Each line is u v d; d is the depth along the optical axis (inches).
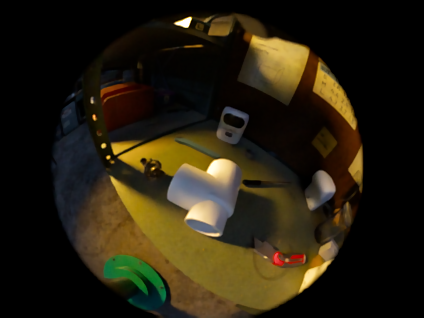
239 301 3.59
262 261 5.97
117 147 10.50
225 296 3.96
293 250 6.53
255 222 8.26
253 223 8.17
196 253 6.00
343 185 8.43
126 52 12.35
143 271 20.47
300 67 6.91
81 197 28.26
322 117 8.38
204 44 11.78
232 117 12.38
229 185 6.86
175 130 15.32
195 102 20.86
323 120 8.45
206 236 6.94
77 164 36.69
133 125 13.96
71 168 33.34
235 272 5.35
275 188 11.36
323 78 5.38
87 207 27.29
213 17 7.18
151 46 12.33
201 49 13.56
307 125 10.41
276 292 3.73
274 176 12.72
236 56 11.15
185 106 22.14
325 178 8.21
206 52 13.56
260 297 3.66
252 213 8.81
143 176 9.02
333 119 7.21
